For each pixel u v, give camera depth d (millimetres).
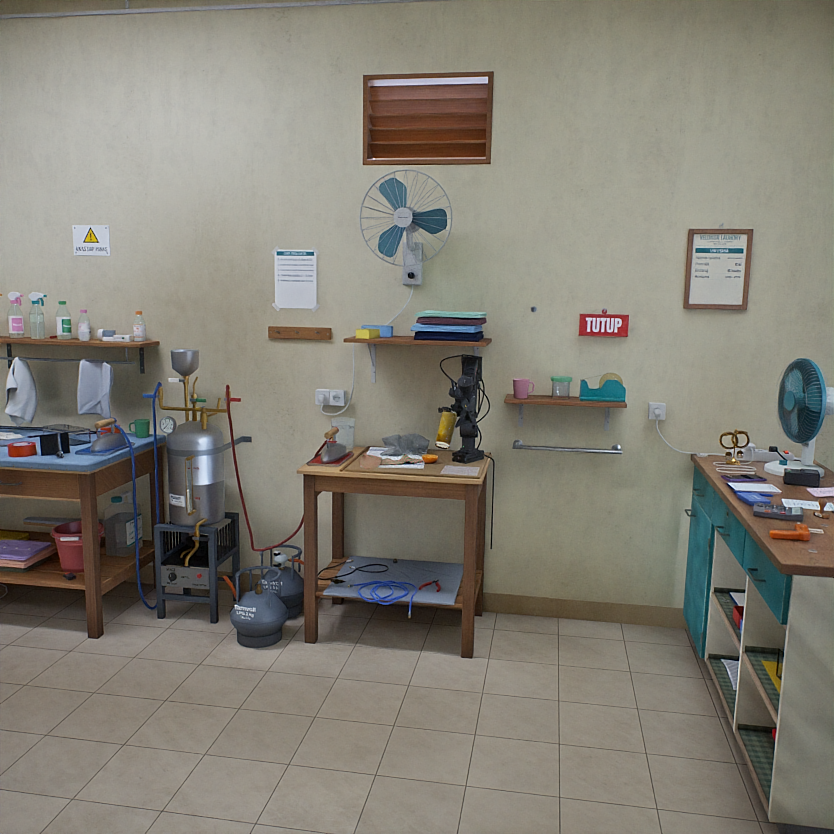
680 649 3541
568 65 3451
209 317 3914
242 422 3974
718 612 3229
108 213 3915
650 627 3766
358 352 3816
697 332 3539
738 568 3187
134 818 2365
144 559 3942
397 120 3666
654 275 3531
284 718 2923
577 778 2596
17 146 3939
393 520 3923
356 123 3643
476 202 3610
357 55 3594
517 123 3525
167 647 3473
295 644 3523
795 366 3282
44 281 4032
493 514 3832
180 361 3711
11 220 4008
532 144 3529
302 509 3995
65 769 2596
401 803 2455
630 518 3724
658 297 3543
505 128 3537
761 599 2656
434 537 3901
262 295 3850
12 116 3918
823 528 2496
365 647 3506
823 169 3349
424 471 3337
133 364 4023
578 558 3797
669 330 3558
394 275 3726
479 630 3700
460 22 3497
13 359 3959
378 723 2901
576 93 3464
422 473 3304
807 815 2270
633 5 3370
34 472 3457
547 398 3591
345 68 3612
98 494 3520
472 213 3621
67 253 3986
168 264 3906
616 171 3488
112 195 3897
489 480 3808
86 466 3373
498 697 3099
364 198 3470
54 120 3885
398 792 2508
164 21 3716
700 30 3342
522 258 3615
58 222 3967
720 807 2463
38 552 3792
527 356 3683
